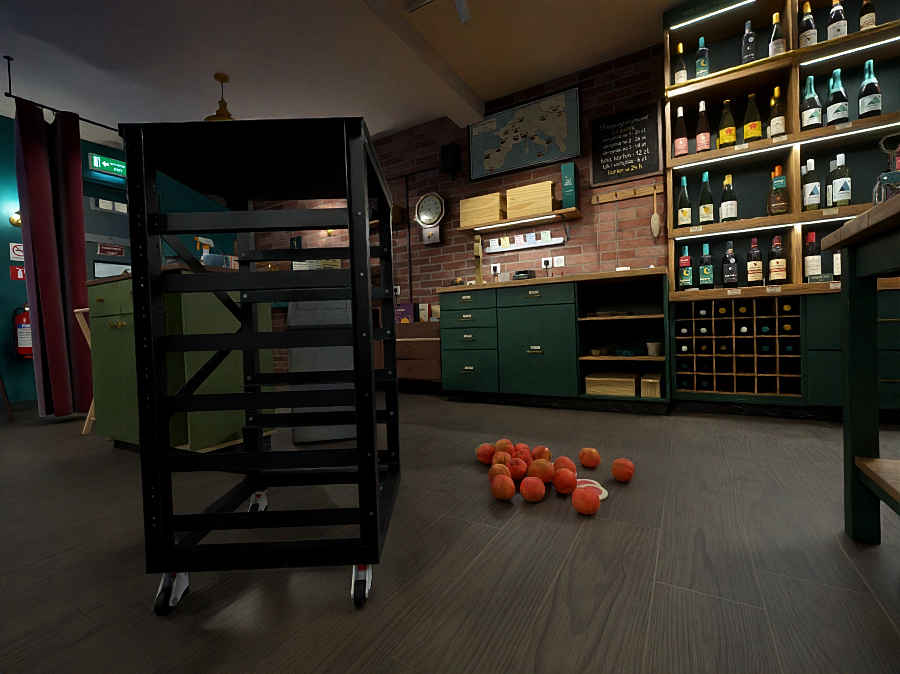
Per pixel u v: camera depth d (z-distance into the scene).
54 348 2.883
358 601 0.860
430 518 1.272
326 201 4.649
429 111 3.740
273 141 0.954
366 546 0.887
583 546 1.083
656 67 2.942
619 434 2.133
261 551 0.884
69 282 2.989
